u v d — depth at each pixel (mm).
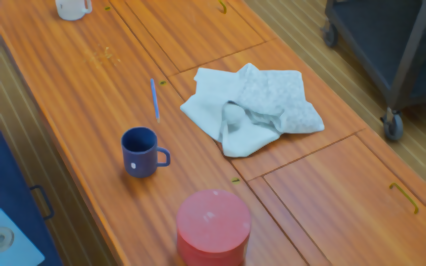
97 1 1787
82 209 2164
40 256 1510
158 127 1455
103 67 1593
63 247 2056
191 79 1574
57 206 2168
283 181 1357
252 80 1537
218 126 1435
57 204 2174
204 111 1473
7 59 2689
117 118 1470
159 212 1289
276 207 1308
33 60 1602
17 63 1526
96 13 1748
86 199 1293
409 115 2547
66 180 2248
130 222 1270
